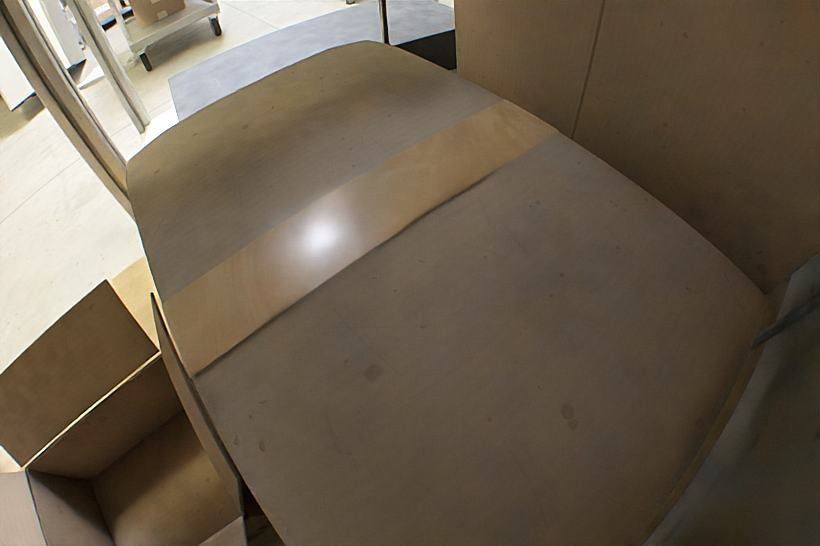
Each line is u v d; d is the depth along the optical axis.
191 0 1.460
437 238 0.181
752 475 0.238
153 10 1.280
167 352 0.230
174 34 1.558
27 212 0.859
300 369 0.149
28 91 1.219
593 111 0.282
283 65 0.616
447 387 0.143
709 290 0.157
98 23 0.510
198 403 0.189
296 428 0.136
